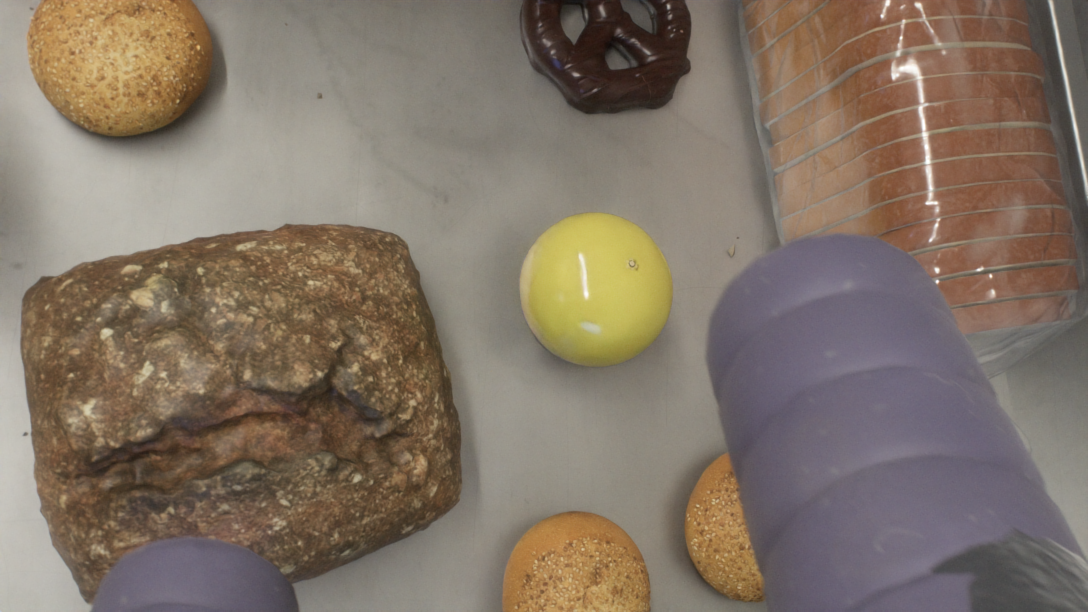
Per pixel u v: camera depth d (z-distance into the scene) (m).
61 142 0.475
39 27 0.455
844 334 0.054
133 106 0.461
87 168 0.477
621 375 0.557
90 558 0.402
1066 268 0.527
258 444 0.407
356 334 0.425
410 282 0.461
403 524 0.449
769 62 0.588
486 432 0.524
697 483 0.549
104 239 0.474
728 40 0.618
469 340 0.529
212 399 0.396
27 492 0.446
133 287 0.412
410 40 0.545
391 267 0.457
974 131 0.510
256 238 0.444
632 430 0.554
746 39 0.607
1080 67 0.607
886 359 0.053
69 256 0.468
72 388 0.400
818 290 0.058
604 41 0.570
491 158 0.550
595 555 0.497
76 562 0.408
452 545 0.509
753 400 0.056
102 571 0.405
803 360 0.054
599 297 0.488
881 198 0.519
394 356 0.436
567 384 0.545
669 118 0.594
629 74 0.570
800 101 0.571
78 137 0.478
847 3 0.530
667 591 0.545
